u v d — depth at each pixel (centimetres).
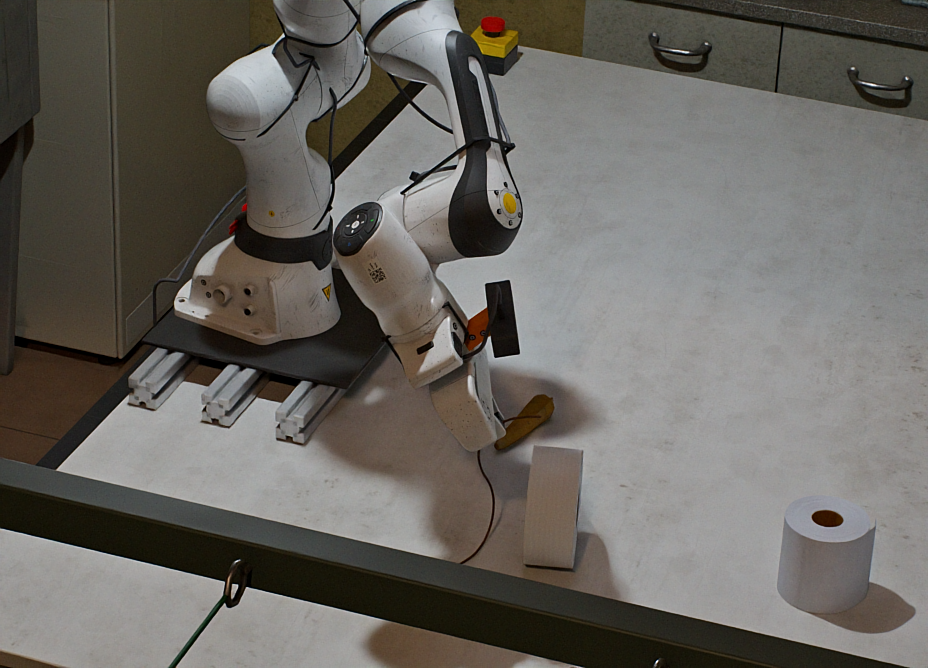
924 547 335.4
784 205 415.8
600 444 353.3
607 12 488.2
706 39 484.1
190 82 532.0
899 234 408.9
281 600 320.1
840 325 383.6
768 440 355.9
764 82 484.1
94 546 155.4
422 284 306.9
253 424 354.1
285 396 360.6
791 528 319.6
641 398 363.9
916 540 336.7
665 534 335.6
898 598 325.6
